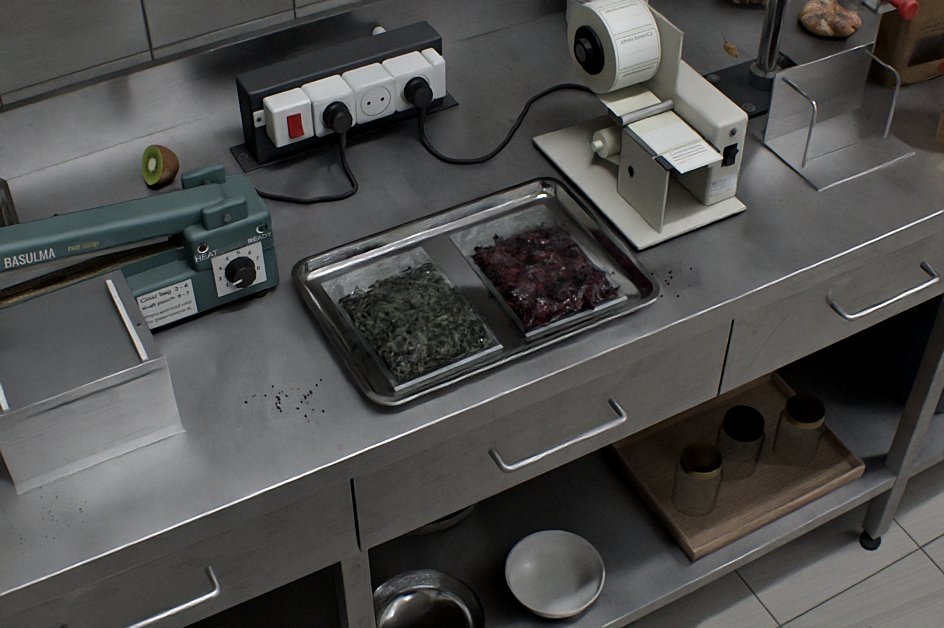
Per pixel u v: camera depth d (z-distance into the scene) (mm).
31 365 1231
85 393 1199
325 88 1545
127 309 1286
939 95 1695
